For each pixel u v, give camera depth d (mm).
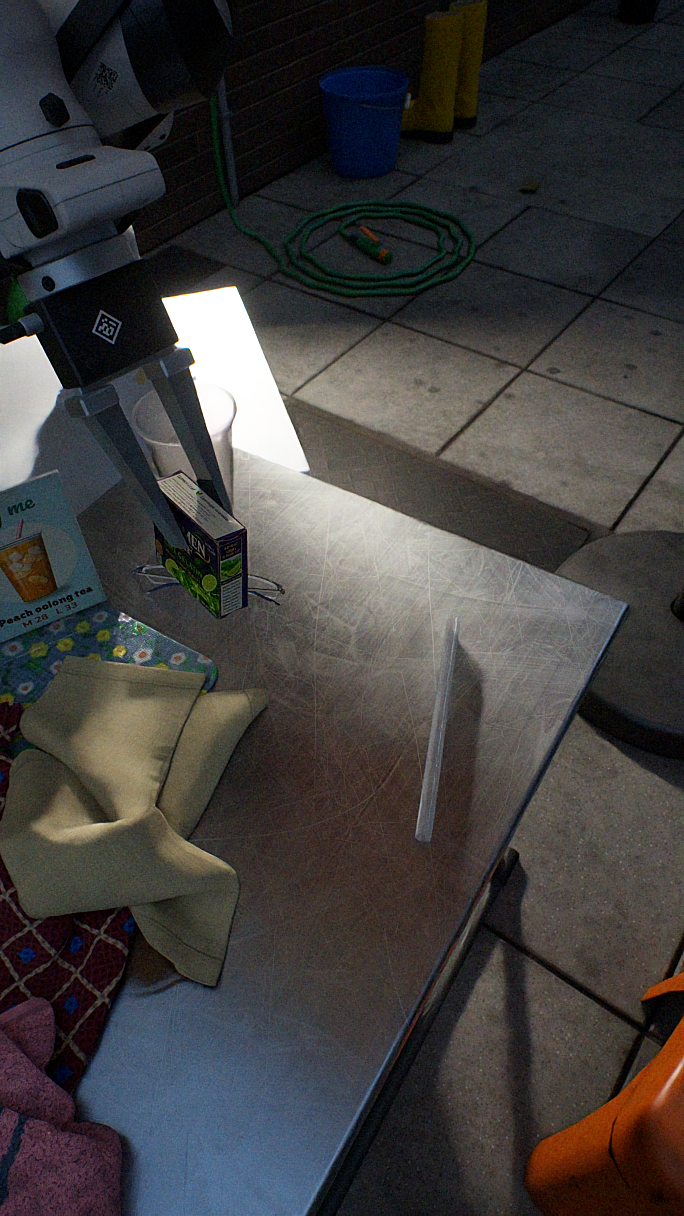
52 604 696
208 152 2378
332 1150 460
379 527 788
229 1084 483
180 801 593
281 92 2508
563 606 716
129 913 539
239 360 1121
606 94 3069
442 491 1639
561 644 689
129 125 522
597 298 2118
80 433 1024
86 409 489
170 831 558
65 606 705
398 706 653
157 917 525
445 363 1936
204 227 2444
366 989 515
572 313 2067
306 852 575
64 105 413
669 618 1295
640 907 1087
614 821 1168
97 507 819
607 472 1663
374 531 785
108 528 799
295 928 541
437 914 544
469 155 2737
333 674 676
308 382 1910
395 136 2575
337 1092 478
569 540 1538
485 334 2014
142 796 589
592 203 2473
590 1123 777
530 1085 957
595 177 2593
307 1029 501
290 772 617
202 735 622
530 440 1739
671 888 1103
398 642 696
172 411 542
